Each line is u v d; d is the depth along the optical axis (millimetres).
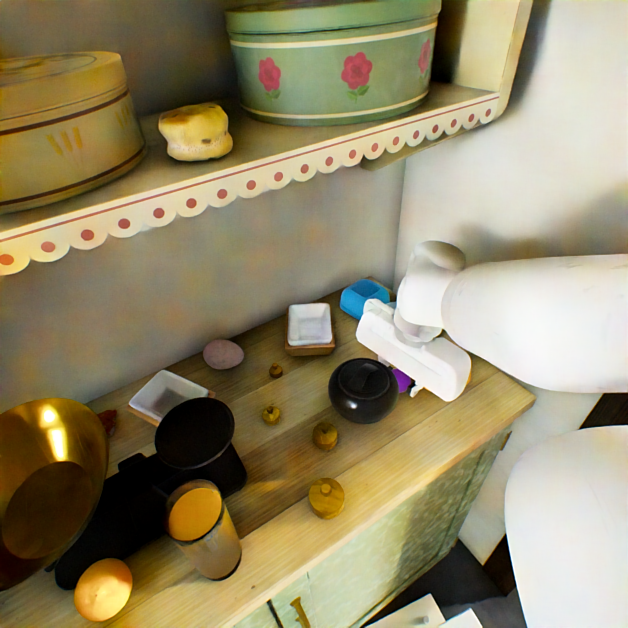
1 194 305
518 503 164
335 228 828
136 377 765
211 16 514
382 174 815
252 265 766
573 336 208
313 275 869
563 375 218
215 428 527
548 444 174
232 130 448
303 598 617
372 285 869
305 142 395
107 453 438
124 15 468
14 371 631
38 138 296
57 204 324
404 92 428
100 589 437
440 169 760
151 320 714
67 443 506
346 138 405
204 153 364
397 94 424
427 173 792
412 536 812
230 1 516
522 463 174
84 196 332
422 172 802
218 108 368
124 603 462
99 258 605
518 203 649
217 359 735
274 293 837
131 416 704
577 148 543
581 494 147
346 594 783
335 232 834
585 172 546
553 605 142
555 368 217
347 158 419
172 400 696
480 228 733
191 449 506
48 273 578
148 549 534
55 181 317
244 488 588
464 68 511
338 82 400
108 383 738
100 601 434
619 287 207
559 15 502
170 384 712
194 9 500
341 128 422
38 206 320
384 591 983
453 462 610
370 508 552
